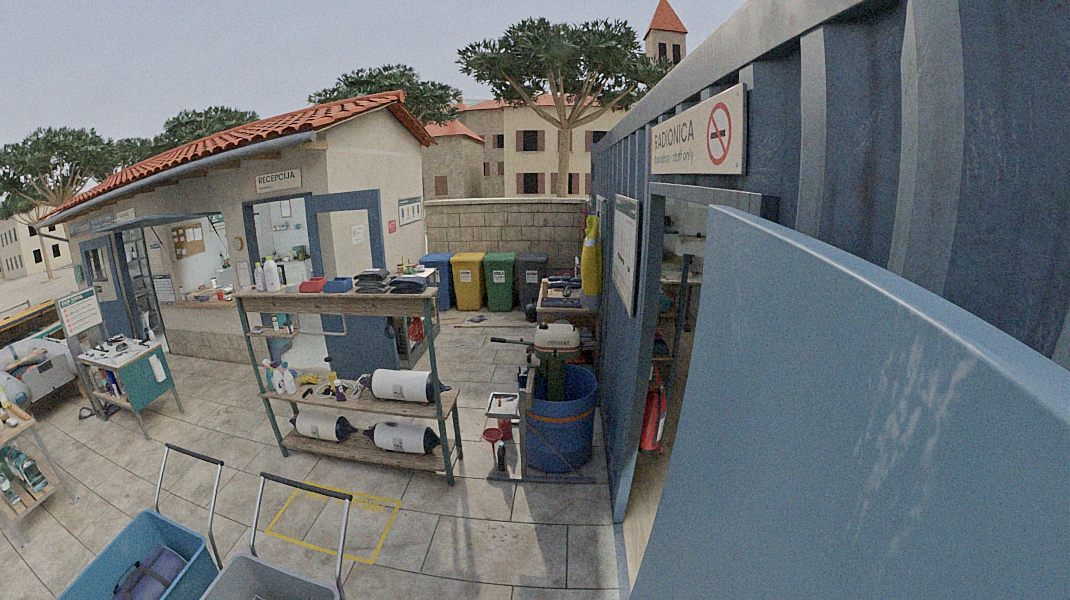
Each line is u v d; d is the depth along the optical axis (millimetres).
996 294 193
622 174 2431
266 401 2575
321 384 2744
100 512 1637
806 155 485
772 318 296
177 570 1111
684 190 1128
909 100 265
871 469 122
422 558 2011
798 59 492
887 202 352
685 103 1086
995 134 164
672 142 1189
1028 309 159
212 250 4987
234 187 3529
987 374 65
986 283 202
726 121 742
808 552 157
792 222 600
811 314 216
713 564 328
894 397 116
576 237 6268
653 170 1490
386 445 2654
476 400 3771
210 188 3548
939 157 231
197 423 3010
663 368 4334
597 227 3234
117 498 1831
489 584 1863
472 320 5800
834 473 155
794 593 155
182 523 1855
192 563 1068
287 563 1806
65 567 1090
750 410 327
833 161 427
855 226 418
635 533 2193
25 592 768
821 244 249
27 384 2063
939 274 250
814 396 198
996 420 58
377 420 3389
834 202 441
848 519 129
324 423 2705
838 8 317
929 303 111
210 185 3535
